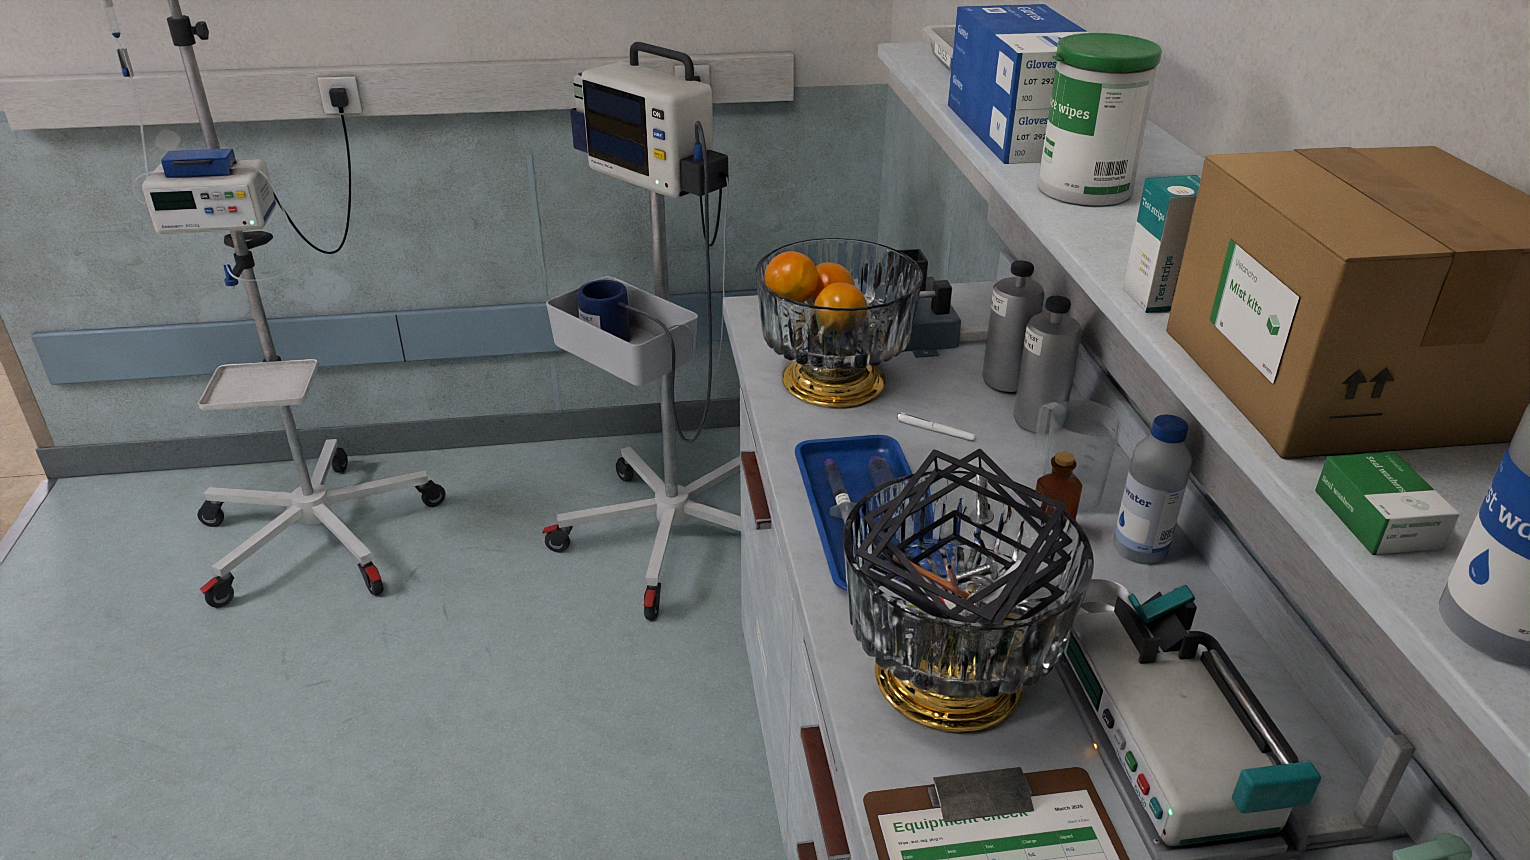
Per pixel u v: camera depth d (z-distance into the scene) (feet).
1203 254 2.901
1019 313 5.360
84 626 8.346
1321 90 3.643
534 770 7.244
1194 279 2.957
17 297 9.011
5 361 9.284
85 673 7.942
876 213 9.742
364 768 7.249
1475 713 1.985
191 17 8.080
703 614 8.503
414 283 9.456
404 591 8.701
